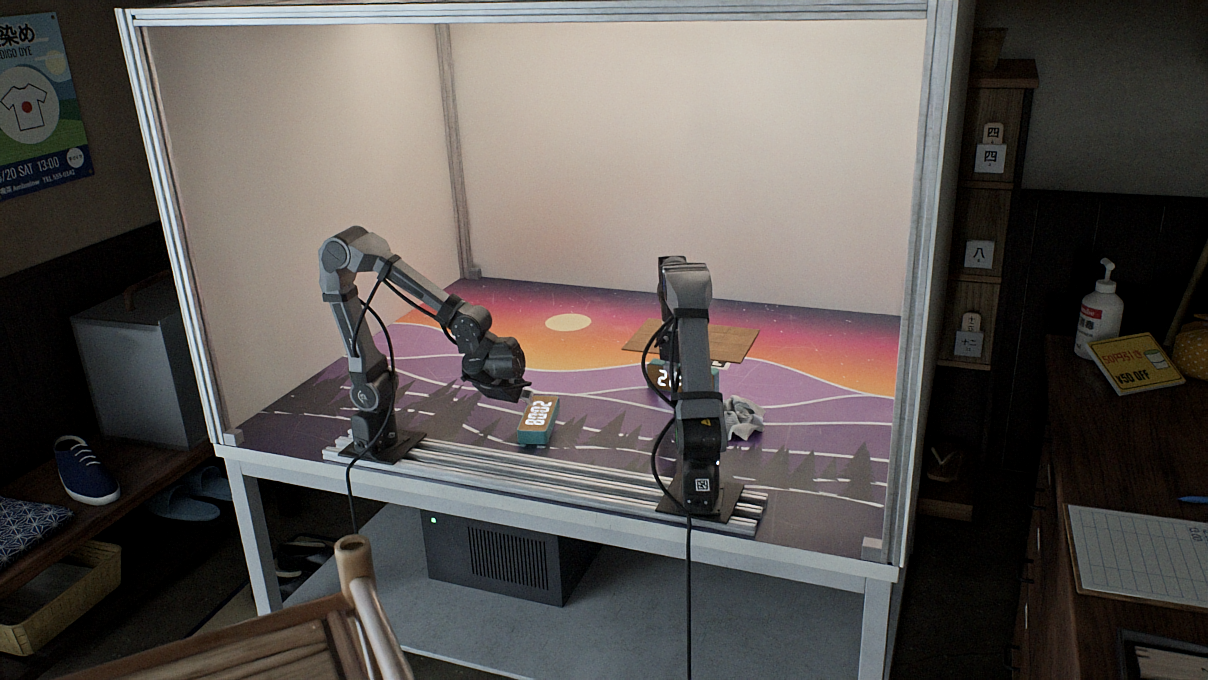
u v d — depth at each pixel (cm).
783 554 160.4
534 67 261.0
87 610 237.9
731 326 248.2
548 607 221.3
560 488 175.5
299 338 224.0
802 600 219.9
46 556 217.0
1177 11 249.0
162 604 265.2
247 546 211.1
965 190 249.4
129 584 248.5
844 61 231.8
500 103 268.7
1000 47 247.4
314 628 82.0
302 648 79.8
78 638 232.2
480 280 289.2
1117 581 124.4
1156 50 253.9
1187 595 121.3
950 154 156.1
